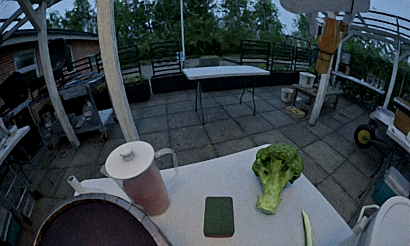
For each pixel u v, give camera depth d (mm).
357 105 2725
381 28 1228
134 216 155
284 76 3823
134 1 11295
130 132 1011
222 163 435
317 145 1503
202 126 1997
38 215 445
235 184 362
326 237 179
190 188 353
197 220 272
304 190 314
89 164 1248
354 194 783
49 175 931
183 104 2709
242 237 231
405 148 320
